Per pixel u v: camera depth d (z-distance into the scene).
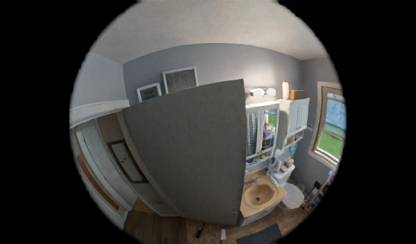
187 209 0.864
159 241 0.516
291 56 0.728
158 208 1.019
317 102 0.714
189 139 0.464
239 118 0.374
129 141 0.634
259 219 0.850
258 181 0.981
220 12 0.265
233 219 0.781
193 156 0.499
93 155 0.744
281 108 0.792
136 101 0.611
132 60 0.510
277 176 0.969
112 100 0.419
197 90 0.372
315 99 0.739
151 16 0.198
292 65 0.763
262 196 0.849
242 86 0.330
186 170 0.557
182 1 0.162
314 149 0.820
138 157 0.676
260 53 0.673
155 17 0.216
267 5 0.137
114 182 1.020
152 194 0.902
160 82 0.613
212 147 0.450
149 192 0.885
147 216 1.017
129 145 0.643
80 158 0.421
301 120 0.782
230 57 0.649
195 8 0.225
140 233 0.538
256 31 0.416
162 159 0.577
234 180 0.502
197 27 0.383
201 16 0.291
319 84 0.597
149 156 0.607
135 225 0.687
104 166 0.932
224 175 0.502
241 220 0.686
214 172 0.509
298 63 0.771
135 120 0.518
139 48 0.416
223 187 0.546
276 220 0.684
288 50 0.599
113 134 0.628
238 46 0.629
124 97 0.554
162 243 0.488
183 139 0.473
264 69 0.724
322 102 0.623
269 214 0.863
